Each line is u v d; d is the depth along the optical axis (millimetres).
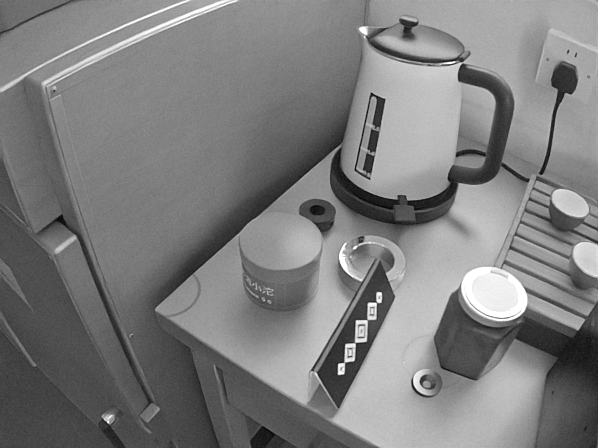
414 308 535
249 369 472
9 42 401
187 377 703
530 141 742
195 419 783
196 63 461
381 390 459
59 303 502
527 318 476
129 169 444
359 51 752
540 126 717
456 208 663
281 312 526
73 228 432
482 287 432
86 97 366
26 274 539
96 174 410
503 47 680
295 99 650
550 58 613
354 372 459
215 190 580
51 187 410
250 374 471
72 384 867
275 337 502
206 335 500
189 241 576
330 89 723
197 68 466
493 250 605
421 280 565
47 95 330
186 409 740
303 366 477
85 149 388
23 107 348
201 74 475
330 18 636
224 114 535
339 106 772
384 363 482
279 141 660
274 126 634
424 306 537
